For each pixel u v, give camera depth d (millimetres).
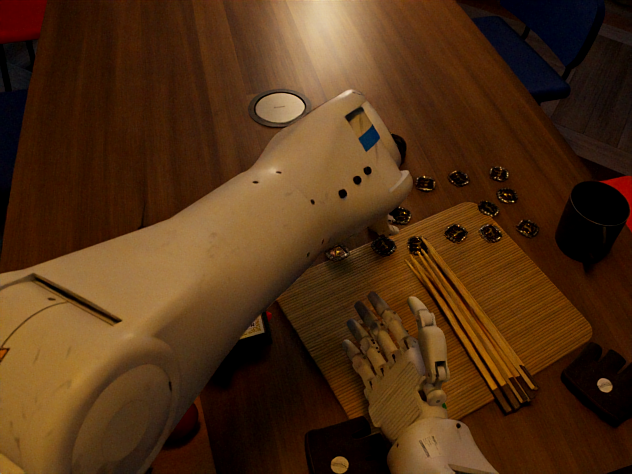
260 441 639
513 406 651
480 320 709
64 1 1279
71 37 1174
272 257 350
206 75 1071
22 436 221
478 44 1145
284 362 702
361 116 465
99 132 972
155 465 616
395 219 839
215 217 340
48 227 837
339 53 1116
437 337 522
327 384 684
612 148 2351
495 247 807
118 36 1169
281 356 707
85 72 1088
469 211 850
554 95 1509
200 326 292
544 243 817
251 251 338
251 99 1023
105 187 888
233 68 1085
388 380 582
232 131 968
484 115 998
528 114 1003
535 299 752
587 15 1390
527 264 789
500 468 617
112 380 234
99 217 849
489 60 1108
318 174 407
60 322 246
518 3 1640
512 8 1663
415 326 728
